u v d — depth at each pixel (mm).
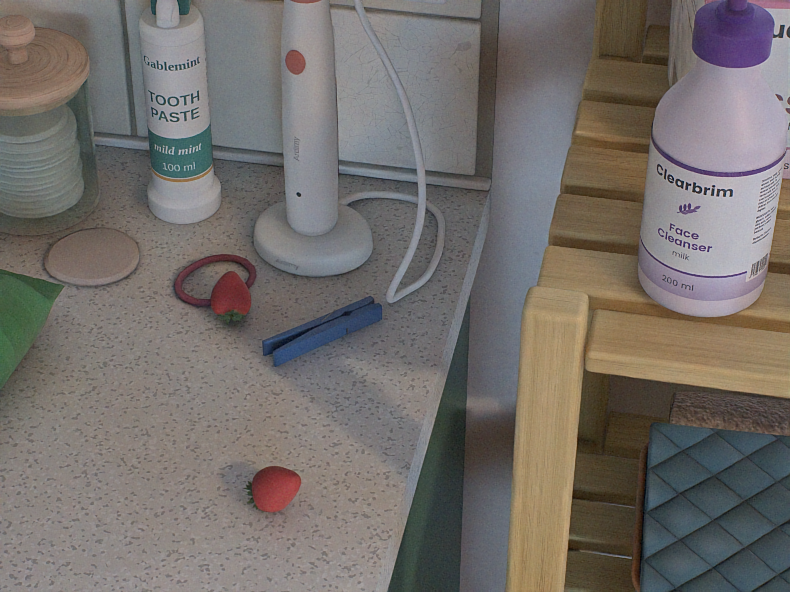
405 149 1208
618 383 1303
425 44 1158
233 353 1084
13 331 1041
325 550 961
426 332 1099
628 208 949
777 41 918
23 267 1147
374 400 1052
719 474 1041
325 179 1119
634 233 932
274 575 947
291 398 1053
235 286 1095
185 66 1118
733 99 818
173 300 1122
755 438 1064
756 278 871
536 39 1151
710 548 996
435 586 1289
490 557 1433
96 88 1228
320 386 1061
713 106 819
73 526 973
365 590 939
